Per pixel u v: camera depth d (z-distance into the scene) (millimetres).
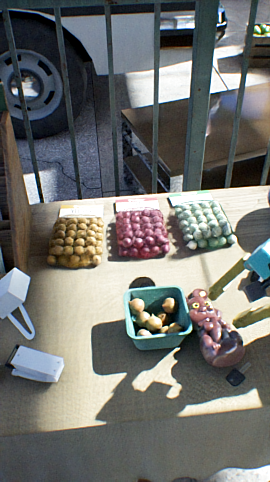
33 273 999
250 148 1993
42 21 2561
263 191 1220
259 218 1134
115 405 765
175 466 869
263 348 847
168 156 1951
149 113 2256
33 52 2567
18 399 775
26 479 837
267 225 1114
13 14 2672
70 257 998
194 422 775
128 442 790
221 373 809
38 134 2907
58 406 765
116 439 778
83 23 2481
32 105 2806
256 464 903
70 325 892
